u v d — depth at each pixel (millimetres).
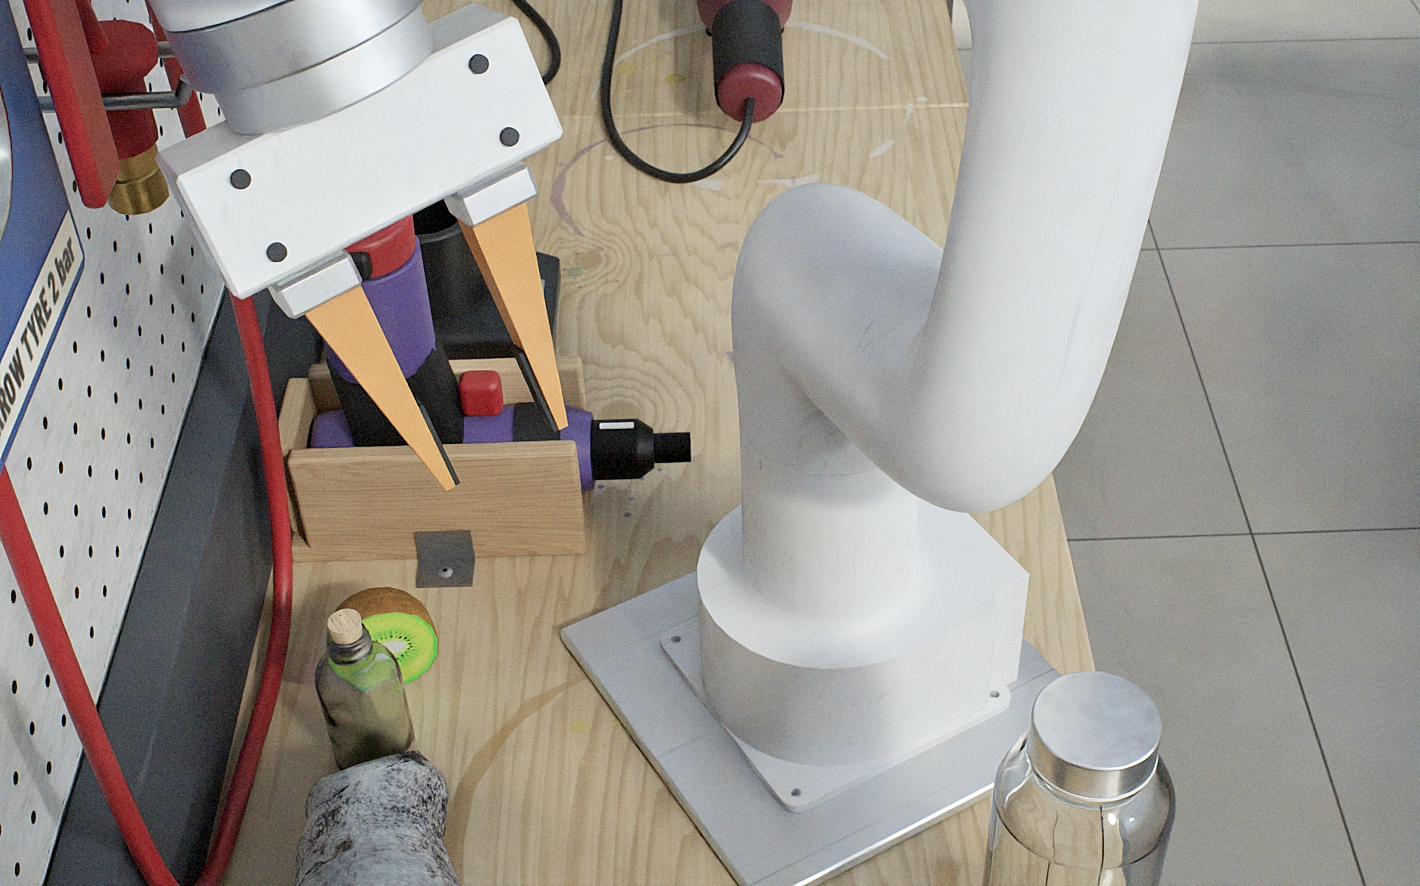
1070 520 2300
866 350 693
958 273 621
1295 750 2016
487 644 961
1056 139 585
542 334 615
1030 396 649
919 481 685
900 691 853
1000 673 909
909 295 696
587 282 1197
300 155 548
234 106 543
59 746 761
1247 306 2615
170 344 934
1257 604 2182
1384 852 1911
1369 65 3107
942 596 862
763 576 844
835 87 1370
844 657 836
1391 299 2618
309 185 552
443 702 933
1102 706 647
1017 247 608
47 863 744
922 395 657
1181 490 2334
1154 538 2271
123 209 689
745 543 852
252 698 938
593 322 1165
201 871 853
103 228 837
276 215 551
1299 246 2720
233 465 934
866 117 1337
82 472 800
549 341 617
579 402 1029
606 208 1260
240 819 870
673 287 1190
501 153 575
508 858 859
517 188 590
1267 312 2604
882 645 841
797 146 1311
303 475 967
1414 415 2428
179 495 907
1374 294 2628
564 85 1384
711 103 1358
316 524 991
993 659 898
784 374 751
